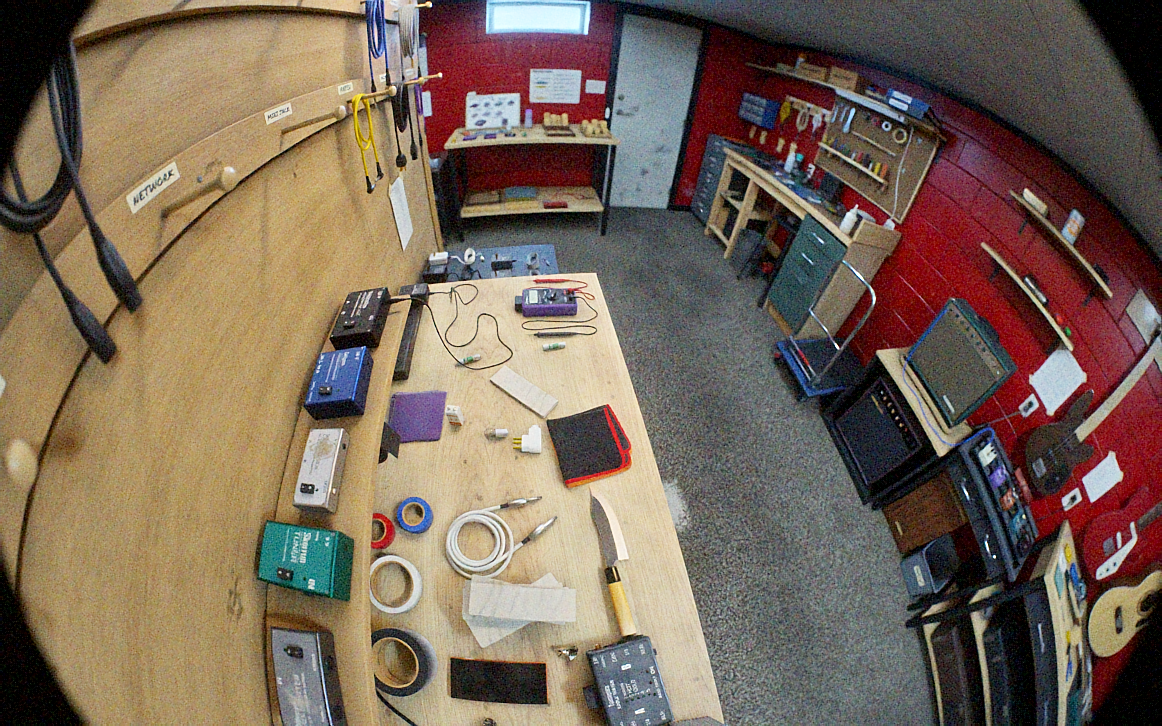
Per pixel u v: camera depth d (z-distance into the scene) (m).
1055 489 0.471
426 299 0.812
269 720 0.137
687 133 2.734
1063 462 0.453
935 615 0.804
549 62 2.094
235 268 0.275
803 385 1.763
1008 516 0.610
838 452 1.652
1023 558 0.499
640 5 1.744
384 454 0.486
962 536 1.046
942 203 1.111
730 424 1.739
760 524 1.386
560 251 2.659
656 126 2.672
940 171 1.051
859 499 1.458
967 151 0.824
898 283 1.567
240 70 0.173
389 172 0.796
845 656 0.927
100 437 0.077
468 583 0.458
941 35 0.353
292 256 0.404
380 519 0.501
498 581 0.450
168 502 0.146
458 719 0.321
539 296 0.877
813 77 1.561
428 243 1.276
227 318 0.267
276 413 0.362
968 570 0.935
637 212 3.282
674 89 2.390
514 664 0.391
